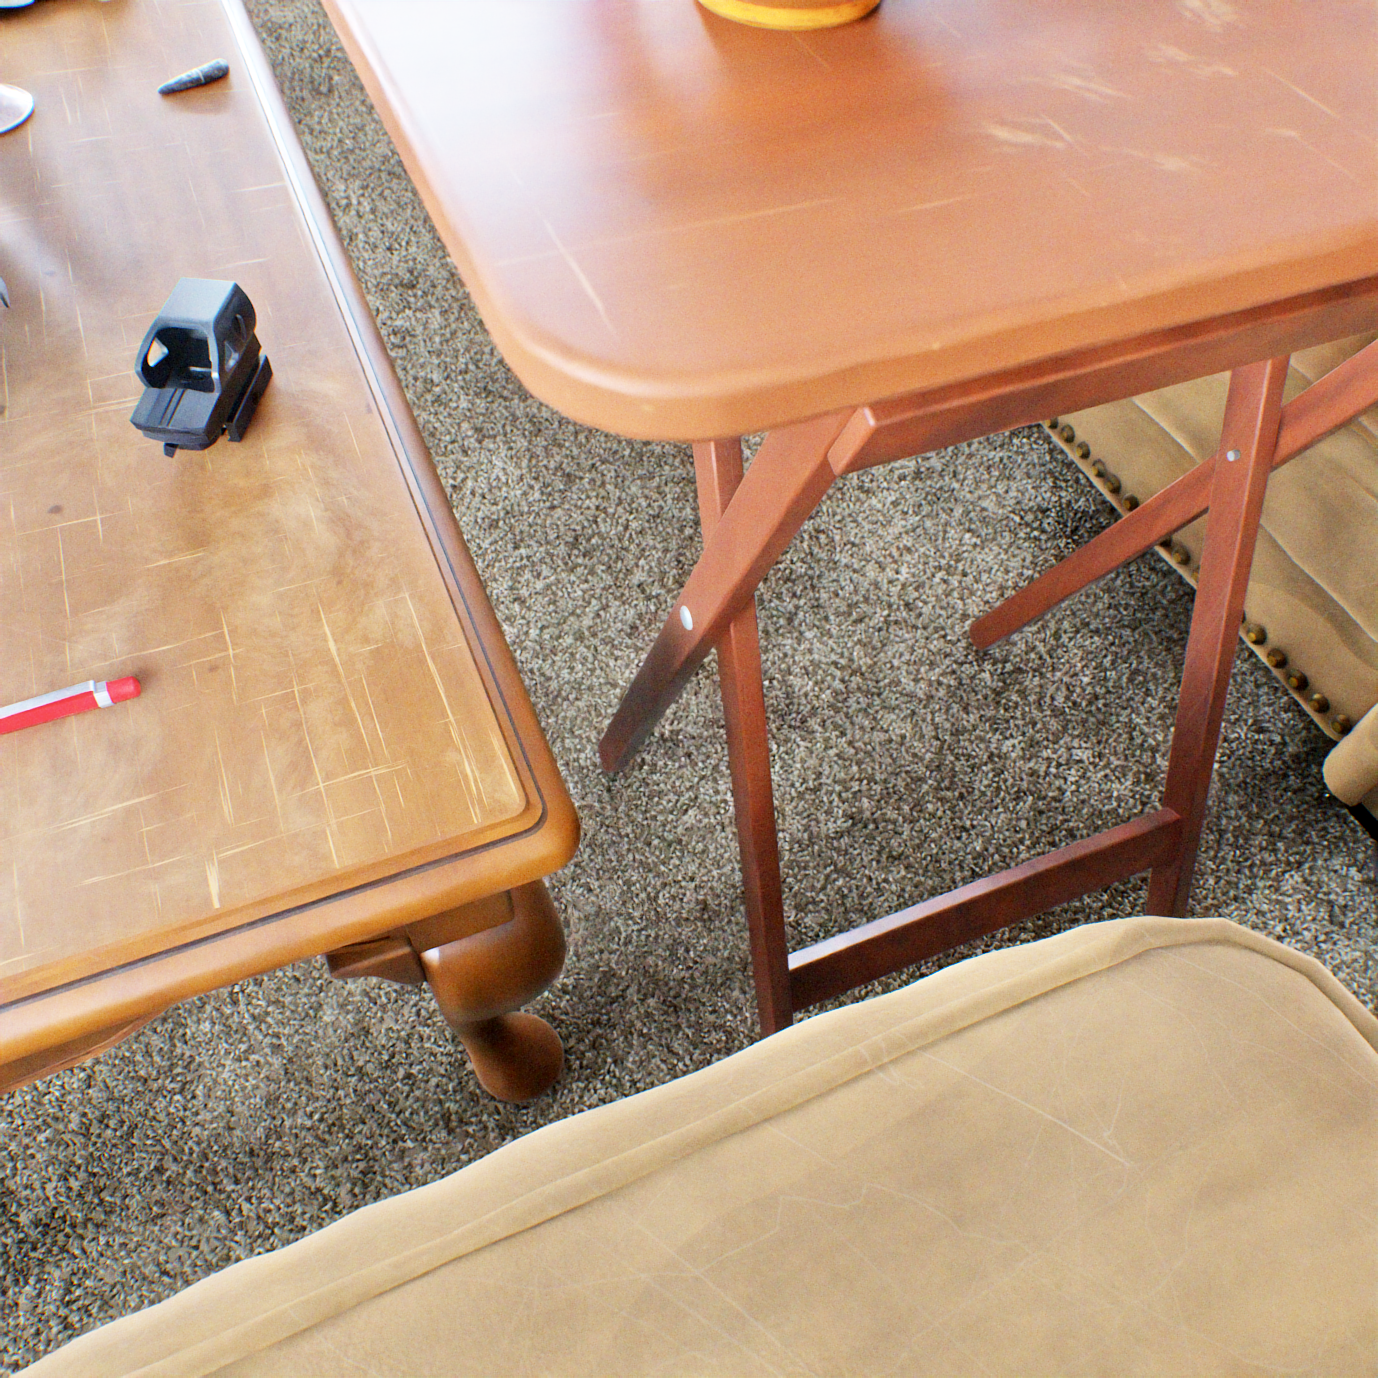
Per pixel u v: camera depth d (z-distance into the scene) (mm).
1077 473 1115
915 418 308
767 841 606
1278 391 585
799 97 237
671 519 1059
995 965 373
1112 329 207
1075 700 948
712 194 213
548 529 1043
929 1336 276
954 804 884
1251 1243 285
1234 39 261
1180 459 870
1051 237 208
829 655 966
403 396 582
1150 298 204
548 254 199
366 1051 750
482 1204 321
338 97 1516
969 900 708
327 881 405
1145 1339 273
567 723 916
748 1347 273
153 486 520
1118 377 336
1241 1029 331
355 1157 711
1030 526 1071
